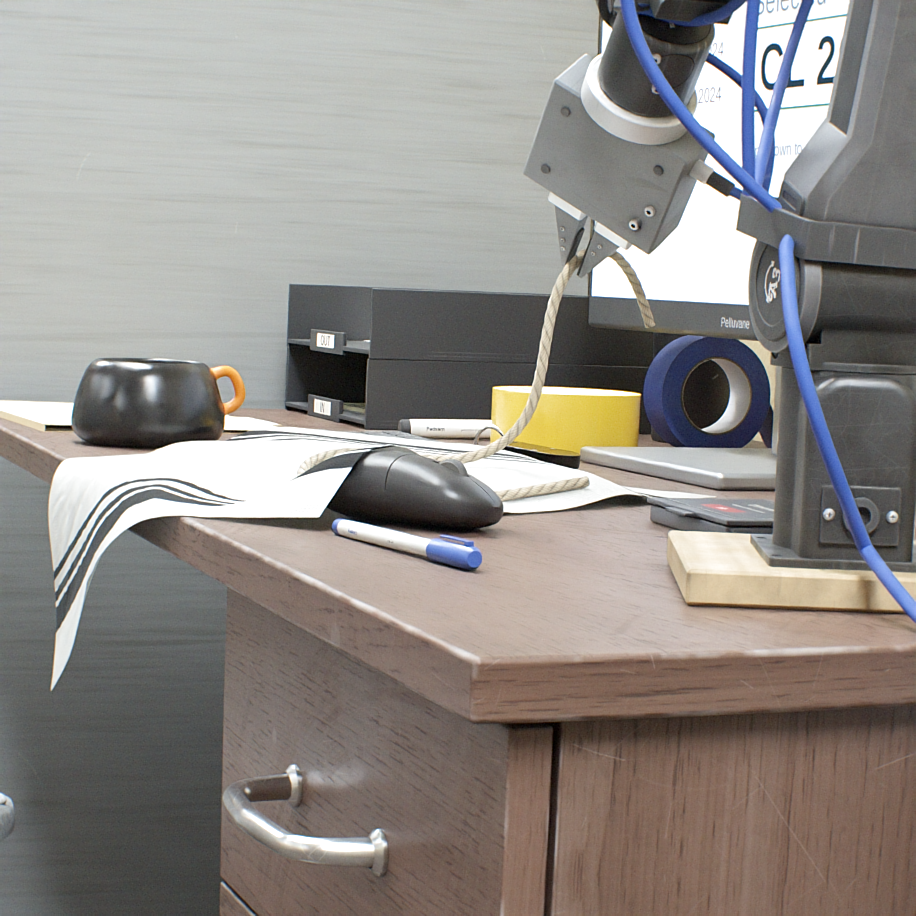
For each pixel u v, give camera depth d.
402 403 1.967
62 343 2.200
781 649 0.841
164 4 2.207
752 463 1.600
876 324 0.987
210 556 1.147
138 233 2.218
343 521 1.146
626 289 1.782
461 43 2.324
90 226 2.200
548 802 0.823
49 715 2.226
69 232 2.193
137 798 2.266
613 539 1.187
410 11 2.300
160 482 1.323
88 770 2.245
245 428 1.860
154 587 2.255
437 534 1.176
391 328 1.956
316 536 1.143
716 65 1.277
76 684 2.233
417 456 1.208
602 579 1.023
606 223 1.323
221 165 2.243
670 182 1.276
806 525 0.965
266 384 2.280
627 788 0.832
